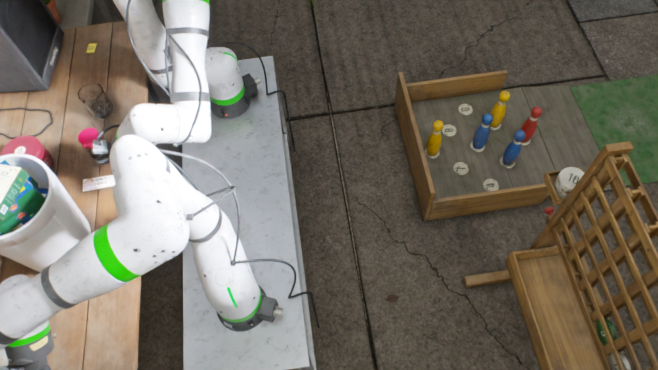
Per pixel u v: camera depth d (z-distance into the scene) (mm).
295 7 3066
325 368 2070
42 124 1783
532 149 2464
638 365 1376
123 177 1055
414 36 2911
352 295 2209
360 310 2177
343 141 2591
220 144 1875
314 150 2573
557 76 2727
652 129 2536
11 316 1040
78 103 1821
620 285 1403
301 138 2612
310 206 2424
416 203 2406
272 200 1755
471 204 2274
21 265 1533
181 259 2324
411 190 2440
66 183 1664
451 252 2282
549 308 1871
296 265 1639
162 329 2176
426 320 2144
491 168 2424
